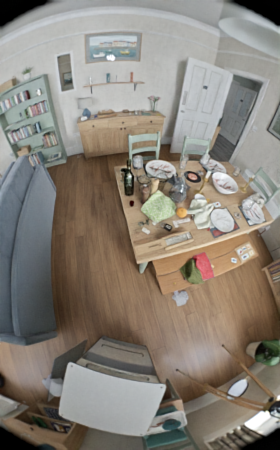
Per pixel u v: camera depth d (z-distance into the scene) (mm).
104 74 1428
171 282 1033
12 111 1303
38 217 1307
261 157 1515
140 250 790
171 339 1144
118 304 1318
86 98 1566
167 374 928
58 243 1616
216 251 1182
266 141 1318
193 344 1106
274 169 1362
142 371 578
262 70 649
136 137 1338
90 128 1953
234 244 1226
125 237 1716
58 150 2412
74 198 1998
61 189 2091
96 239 1680
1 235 800
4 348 794
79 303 1285
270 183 1191
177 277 1055
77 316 1211
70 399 278
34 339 667
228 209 1049
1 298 625
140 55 1197
